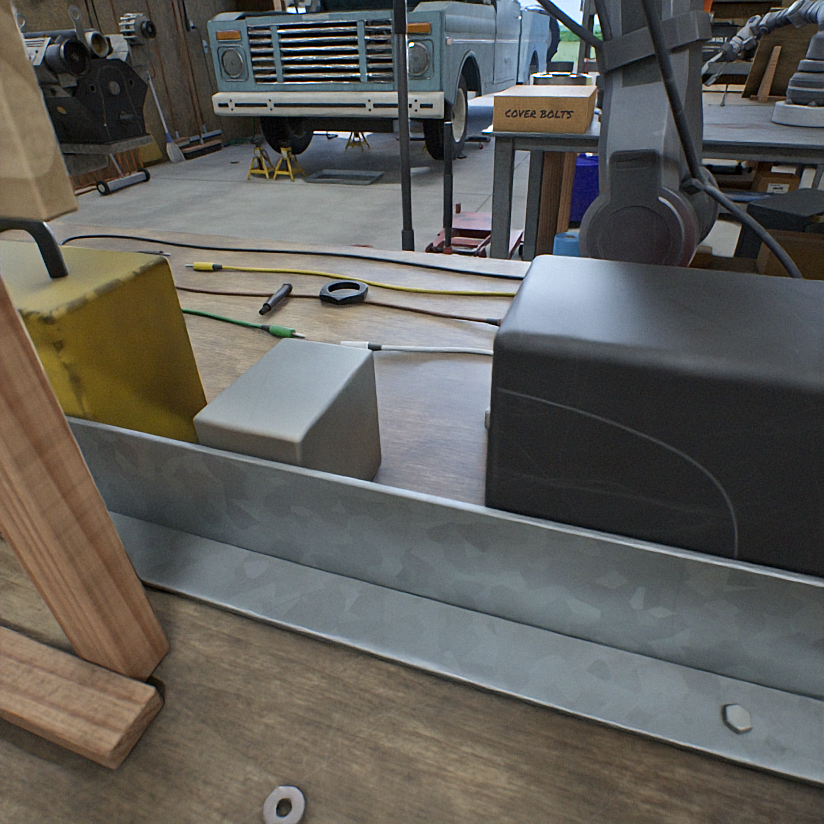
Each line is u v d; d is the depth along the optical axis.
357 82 4.259
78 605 0.216
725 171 4.041
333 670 0.254
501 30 5.415
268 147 6.367
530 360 0.196
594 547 0.227
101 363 0.303
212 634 0.271
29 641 0.253
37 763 0.222
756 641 0.226
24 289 0.298
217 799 0.211
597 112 1.709
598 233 0.313
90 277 0.309
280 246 0.749
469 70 5.319
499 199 1.606
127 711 0.226
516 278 0.629
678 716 0.228
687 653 0.242
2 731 0.233
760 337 0.188
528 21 6.570
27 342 0.172
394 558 0.272
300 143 5.429
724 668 0.240
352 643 0.261
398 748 0.225
